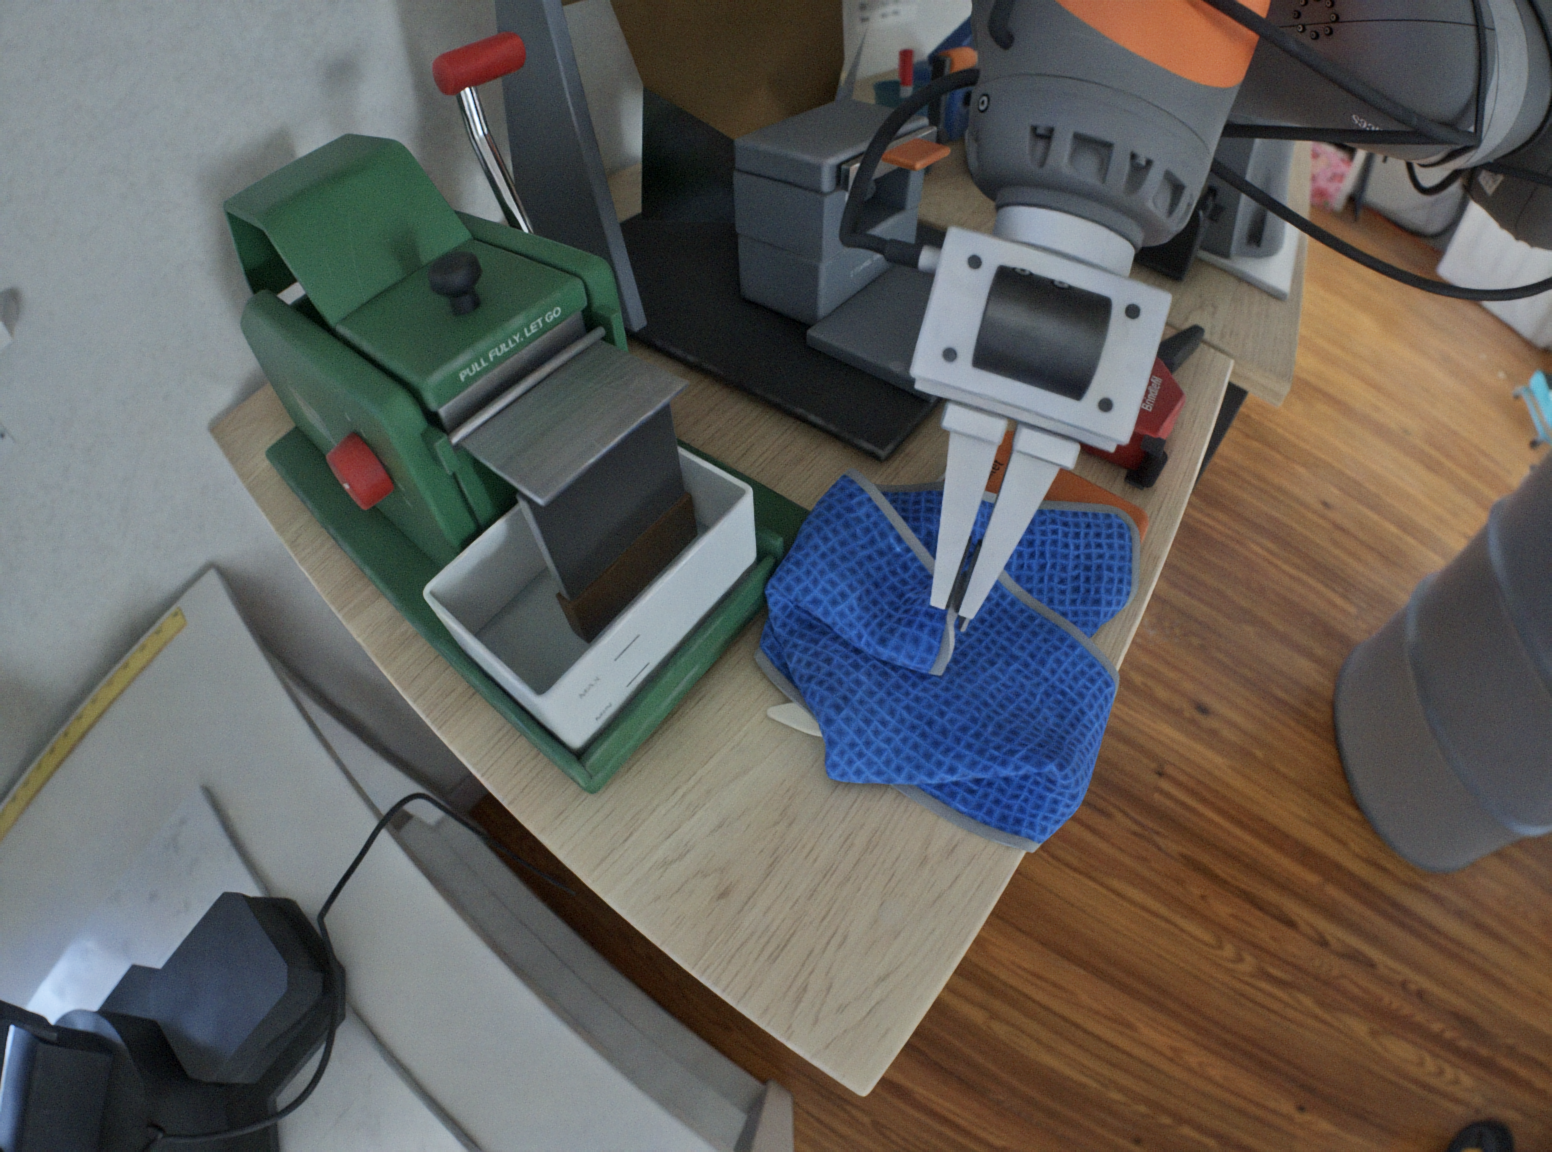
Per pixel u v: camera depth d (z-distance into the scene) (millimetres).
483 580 300
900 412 438
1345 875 1019
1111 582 357
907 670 328
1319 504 1607
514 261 281
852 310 485
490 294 264
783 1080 889
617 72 659
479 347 243
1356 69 201
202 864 357
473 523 289
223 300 445
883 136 250
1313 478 1668
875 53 1008
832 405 441
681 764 317
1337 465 1707
